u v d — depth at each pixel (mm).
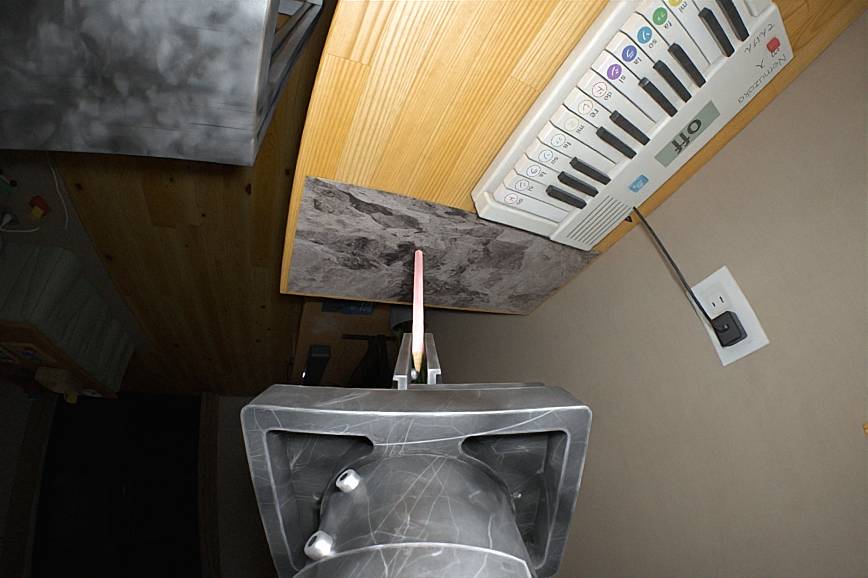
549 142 266
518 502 100
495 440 97
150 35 128
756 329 298
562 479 86
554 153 278
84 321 1127
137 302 1388
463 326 926
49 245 887
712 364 350
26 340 806
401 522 54
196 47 148
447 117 273
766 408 278
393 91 242
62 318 963
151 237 1072
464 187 354
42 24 88
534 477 99
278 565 83
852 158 192
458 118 276
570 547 500
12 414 1607
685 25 167
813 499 204
